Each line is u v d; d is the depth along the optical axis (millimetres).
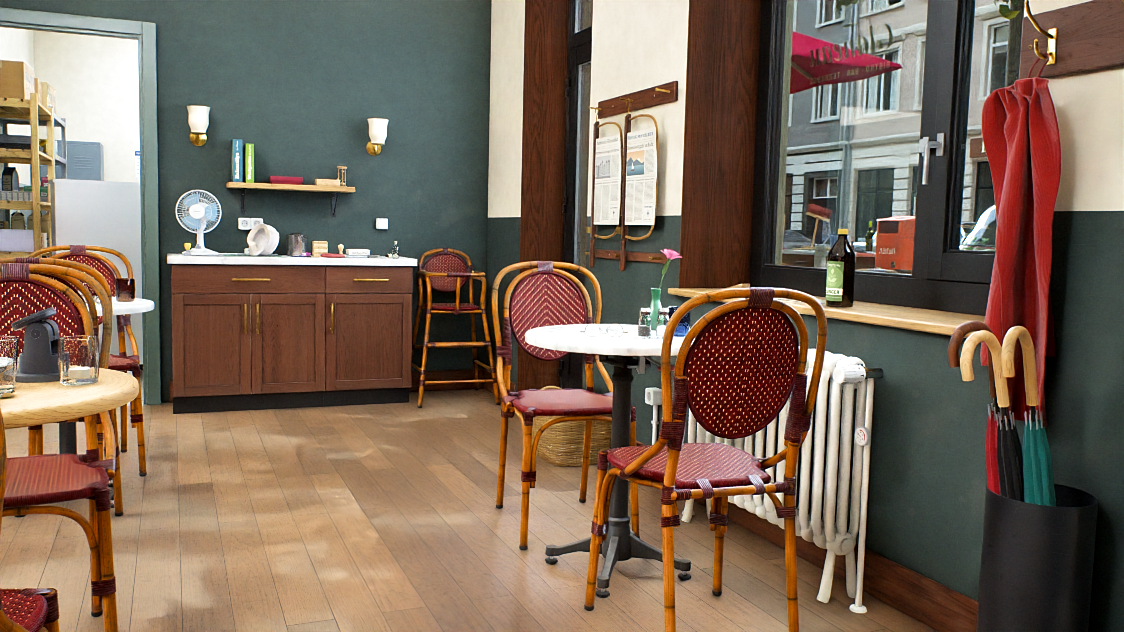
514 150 5556
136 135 9771
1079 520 1944
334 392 5400
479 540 3142
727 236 3843
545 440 4194
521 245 5489
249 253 5274
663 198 3885
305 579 2757
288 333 5216
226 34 5329
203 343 5047
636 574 2866
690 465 2394
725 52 3759
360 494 3644
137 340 6072
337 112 5609
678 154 3766
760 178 3815
